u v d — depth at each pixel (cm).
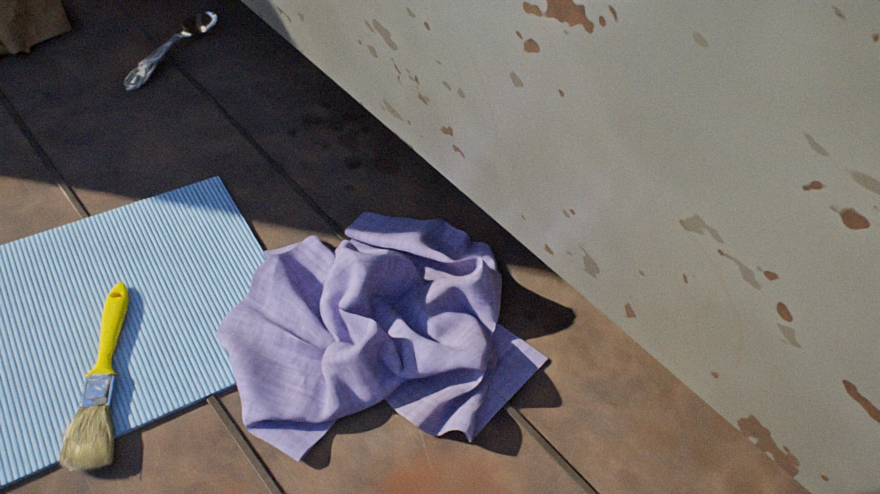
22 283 56.1
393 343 51.3
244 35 81.1
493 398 52.1
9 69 74.3
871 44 15.9
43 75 74.0
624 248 30.2
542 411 52.1
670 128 23.1
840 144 18.2
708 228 24.7
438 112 36.9
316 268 58.7
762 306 25.0
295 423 49.7
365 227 61.6
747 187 21.9
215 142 68.9
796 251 21.9
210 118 71.2
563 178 30.7
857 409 24.3
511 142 32.5
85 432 47.5
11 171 64.6
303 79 76.4
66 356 52.1
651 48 21.6
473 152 36.5
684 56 20.7
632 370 54.9
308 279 58.0
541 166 31.6
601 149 27.0
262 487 47.0
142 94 73.0
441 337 54.1
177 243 59.8
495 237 63.1
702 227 25.0
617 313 34.6
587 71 24.8
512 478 48.6
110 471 47.1
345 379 50.5
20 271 56.8
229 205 63.1
